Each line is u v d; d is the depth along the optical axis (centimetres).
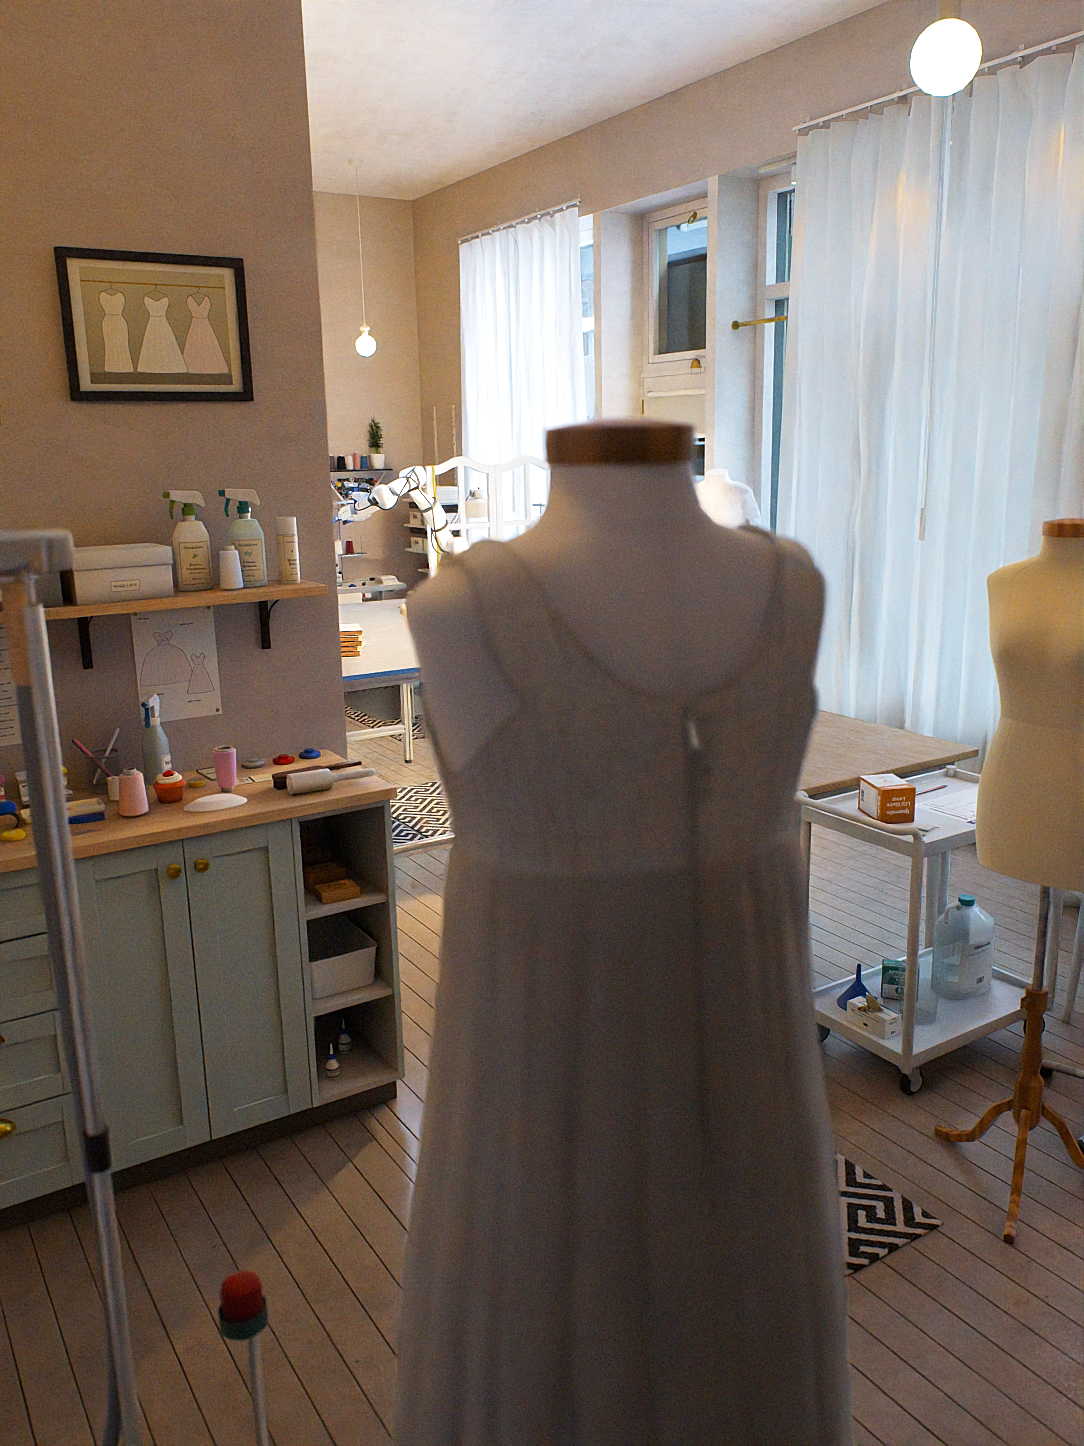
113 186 274.8
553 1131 87.7
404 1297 101.8
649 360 715.7
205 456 297.5
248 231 293.0
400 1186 279.7
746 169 588.0
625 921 85.8
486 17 506.0
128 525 290.6
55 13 262.1
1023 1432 207.1
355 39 529.8
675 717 84.7
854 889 457.6
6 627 139.6
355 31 519.6
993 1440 205.6
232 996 280.9
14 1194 260.8
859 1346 227.5
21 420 273.5
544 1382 89.6
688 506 88.1
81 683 291.5
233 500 303.4
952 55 215.4
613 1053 87.0
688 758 85.4
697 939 87.7
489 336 800.0
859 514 537.9
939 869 378.7
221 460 299.9
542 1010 87.0
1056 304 443.3
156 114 276.9
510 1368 90.5
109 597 272.6
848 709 568.0
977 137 464.3
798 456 565.4
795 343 567.3
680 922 86.7
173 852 265.8
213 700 310.1
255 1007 284.7
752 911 90.1
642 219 701.7
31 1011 255.4
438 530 555.2
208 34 279.8
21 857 246.5
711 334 619.3
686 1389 90.9
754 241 618.7
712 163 600.7
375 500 516.6
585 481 86.5
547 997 86.7
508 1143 89.6
